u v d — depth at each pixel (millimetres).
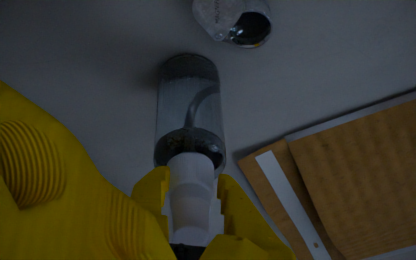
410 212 400
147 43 319
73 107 349
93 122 358
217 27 292
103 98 345
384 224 404
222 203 252
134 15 306
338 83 342
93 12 304
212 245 190
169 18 308
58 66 328
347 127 361
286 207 412
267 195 400
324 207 390
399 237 432
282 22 312
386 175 377
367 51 327
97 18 307
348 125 361
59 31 312
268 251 202
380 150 368
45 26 309
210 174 271
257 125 364
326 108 356
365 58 330
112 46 319
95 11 304
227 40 299
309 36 319
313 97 349
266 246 209
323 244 448
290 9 307
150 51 322
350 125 361
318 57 329
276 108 354
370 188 382
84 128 361
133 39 317
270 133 369
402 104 351
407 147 367
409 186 383
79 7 302
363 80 341
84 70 330
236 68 332
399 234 426
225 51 324
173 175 268
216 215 425
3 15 304
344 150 369
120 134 366
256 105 352
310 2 304
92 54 323
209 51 324
